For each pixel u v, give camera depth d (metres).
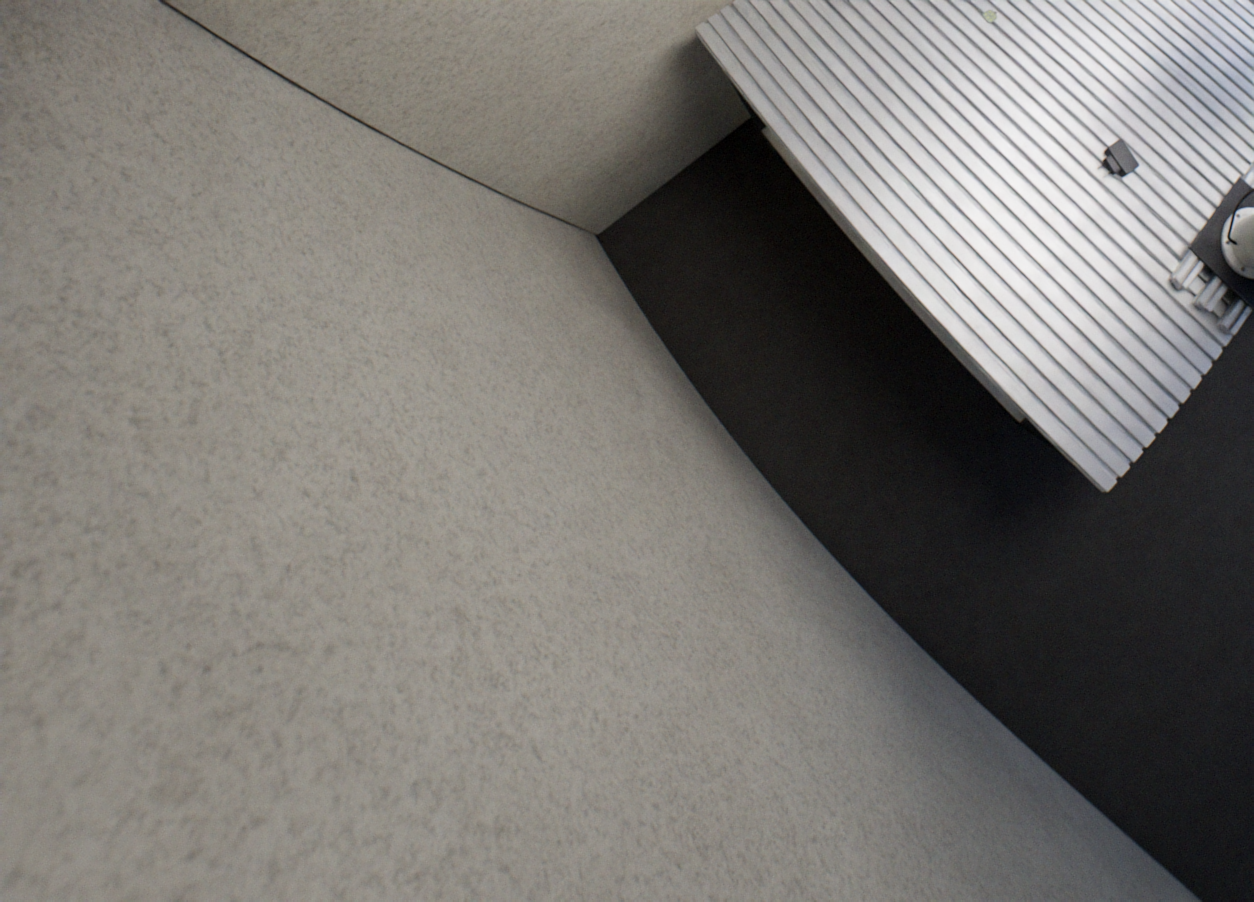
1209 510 1.131
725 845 0.269
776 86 1.077
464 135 0.962
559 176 1.273
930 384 1.382
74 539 0.122
